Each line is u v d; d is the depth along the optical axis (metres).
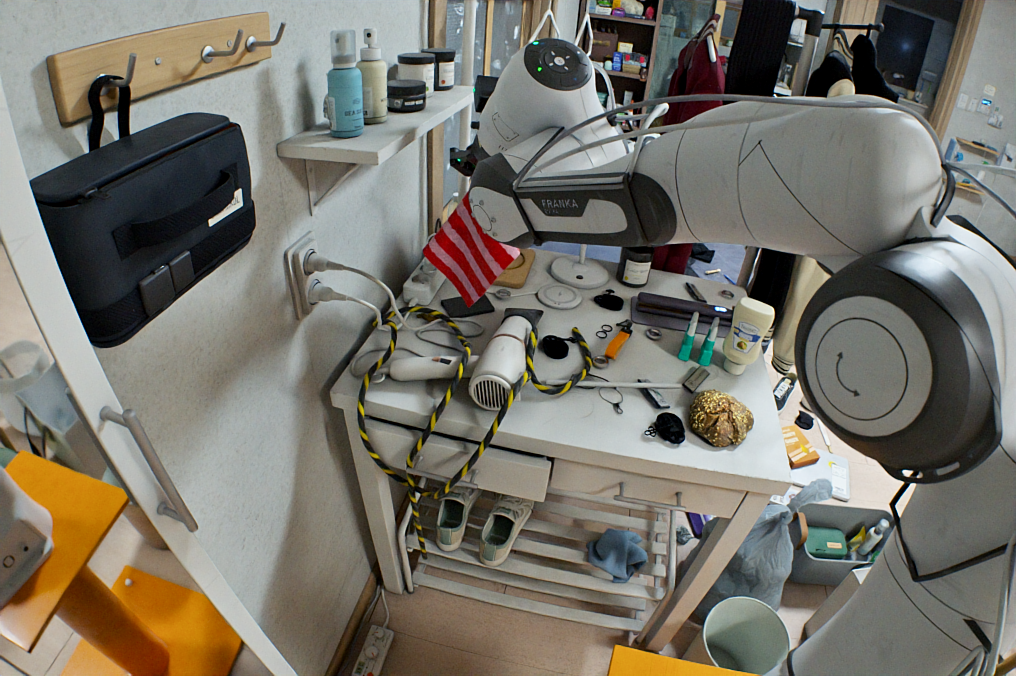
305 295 0.742
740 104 0.335
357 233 0.908
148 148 0.355
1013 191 3.405
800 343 0.249
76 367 0.268
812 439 1.845
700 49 0.981
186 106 0.452
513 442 0.812
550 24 2.408
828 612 1.124
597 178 0.378
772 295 1.161
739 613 1.096
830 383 0.227
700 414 0.819
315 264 0.723
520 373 0.833
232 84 0.510
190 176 0.385
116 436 0.307
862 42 0.966
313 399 0.852
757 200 0.311
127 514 0.323
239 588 0.677
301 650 0.901
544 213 0.451
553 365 0.942
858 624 0.277
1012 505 0.191
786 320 1.194
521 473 0.815
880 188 0.246
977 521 0.206
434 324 1.017
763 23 0.998
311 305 0.764
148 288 0.358
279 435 0.756
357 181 0.866
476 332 1.006
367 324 1.027
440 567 1.308
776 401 1.937
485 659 1.155
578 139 0.510
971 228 0.279
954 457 0.200
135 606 0.330
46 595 0.244
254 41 0.500
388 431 0.834
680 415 0.857
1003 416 0.197
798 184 0.282
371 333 0.978
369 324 1.037
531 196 0.452
